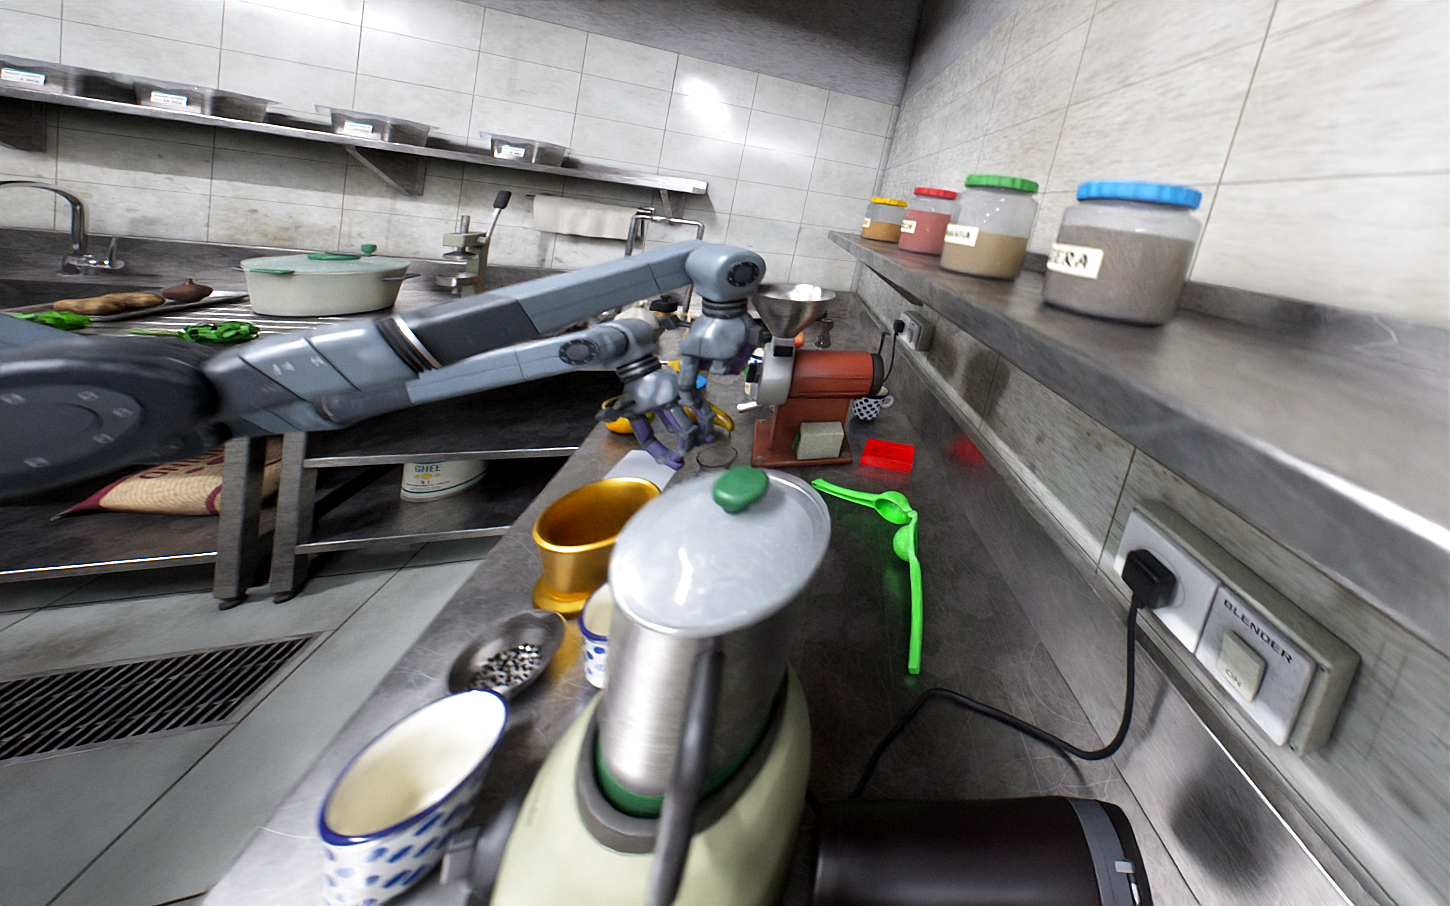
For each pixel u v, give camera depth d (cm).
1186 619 33.5
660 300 162.2
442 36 137.1
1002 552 58.4
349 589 102.8
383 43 133.1
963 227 45.1
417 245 144.3
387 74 134.6
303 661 87.5
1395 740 25.4
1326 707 26.8
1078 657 43.8
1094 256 28.7
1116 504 46.4
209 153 125.4
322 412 48.9
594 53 150.6
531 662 39.3
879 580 54.1
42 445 23.6
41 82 100.5
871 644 45.8
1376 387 19.9
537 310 42.9
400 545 116.3
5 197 114.9
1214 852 30.2
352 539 100.4
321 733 77.1
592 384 148.0
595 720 26.6
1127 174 54.4
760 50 167.4
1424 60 30.2
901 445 83.8
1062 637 46.2
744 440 81.5
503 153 130.6
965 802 31.2
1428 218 28.5
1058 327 23.6
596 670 37.1
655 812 23.1
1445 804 23.4
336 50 130.0
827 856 27.3
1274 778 30.1
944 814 30.0
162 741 73.4
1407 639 25.8
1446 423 15.7
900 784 34.7
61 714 75.0
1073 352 19.0
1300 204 35.6
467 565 113.2
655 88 158.3
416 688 36.5
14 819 63.3
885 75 184.7
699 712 19.2
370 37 131.9
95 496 96.4
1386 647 26.5
